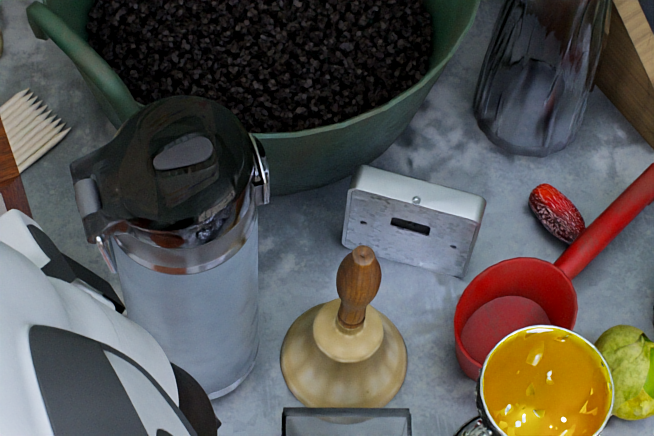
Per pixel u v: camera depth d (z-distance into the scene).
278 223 0.985
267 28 1.022
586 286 0.974
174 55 1.000
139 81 1.010
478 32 1.064
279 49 1.015
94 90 0.930
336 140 0.899
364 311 0.863
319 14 1.057
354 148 0.936
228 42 1.012
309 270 0.971
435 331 0.954
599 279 0.977
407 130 1.023
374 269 0.808
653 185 0.959
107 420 0.416
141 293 0.783
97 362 0.432
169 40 1.003
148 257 0.734
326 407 0.919
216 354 0.853
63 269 0.535
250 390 0.930
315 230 0.984
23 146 0.998
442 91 1.039
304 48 1.017
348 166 0.973
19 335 0.435
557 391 0.835
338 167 0.963
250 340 0.881
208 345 0.836
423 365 0.943
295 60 1.038
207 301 0.781
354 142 0.922
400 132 0.997
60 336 0.438
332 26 1.043
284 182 0.961
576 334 0.791
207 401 0.603
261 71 1.004
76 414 0.415
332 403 0.918
